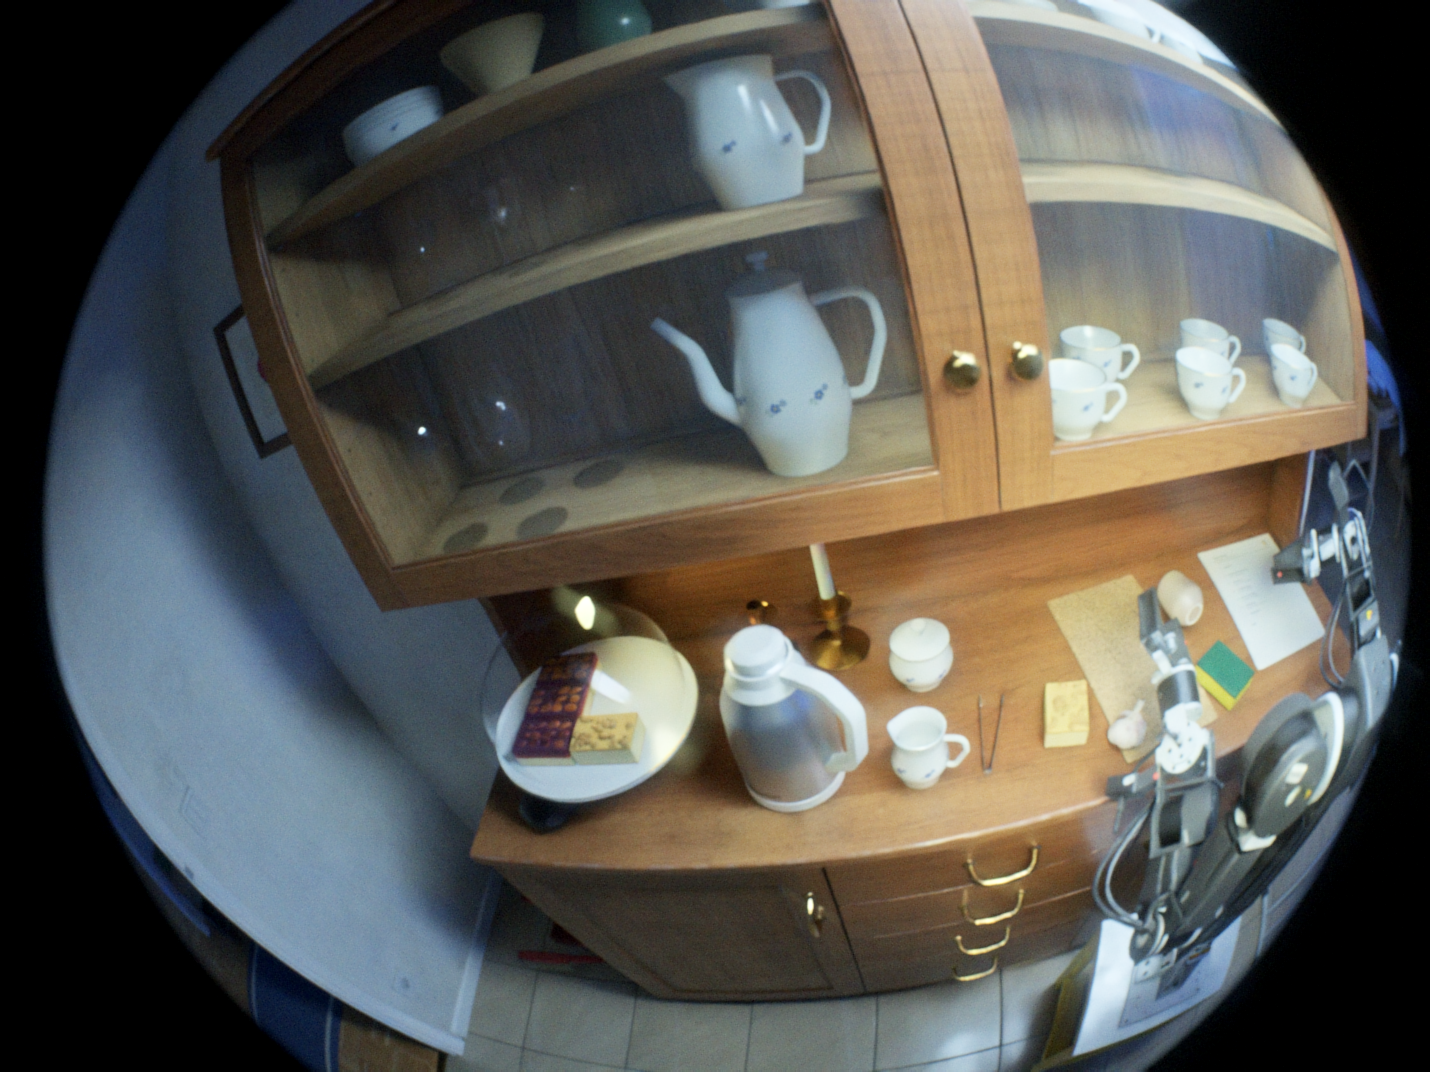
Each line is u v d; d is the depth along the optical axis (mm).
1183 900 370
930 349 531
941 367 539
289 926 855
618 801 887
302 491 1064
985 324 513
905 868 767
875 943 945
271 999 1106
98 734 468
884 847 724
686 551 666
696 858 779
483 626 1200
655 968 1109
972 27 360
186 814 697
